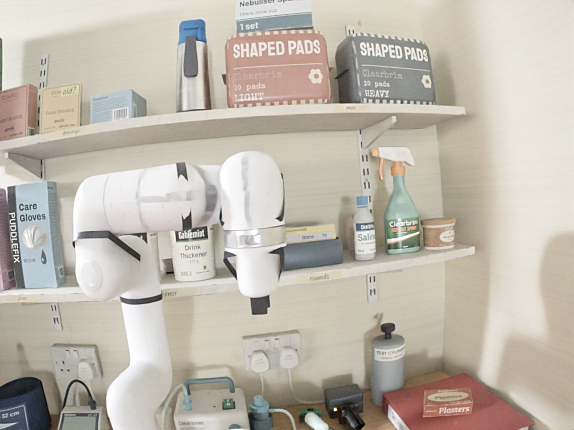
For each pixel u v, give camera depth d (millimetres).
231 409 781
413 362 1058
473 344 916
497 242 820
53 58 844
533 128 659
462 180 955
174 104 919
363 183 1003
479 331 891
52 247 708
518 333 730
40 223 696
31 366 839
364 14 1013
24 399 704
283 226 482
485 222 866
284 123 830
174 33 913
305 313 991
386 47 820
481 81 816
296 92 781
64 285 731
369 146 1018
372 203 1009
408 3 1041
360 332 1022
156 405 533
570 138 556
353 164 1010
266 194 458
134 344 606
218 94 940
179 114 698
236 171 457
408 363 1055
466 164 929
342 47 856
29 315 840
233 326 955
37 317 846
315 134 989
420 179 1049
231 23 941
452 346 1023
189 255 748
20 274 683
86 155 875
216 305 946
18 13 815
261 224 457
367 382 1030
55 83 849
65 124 699
